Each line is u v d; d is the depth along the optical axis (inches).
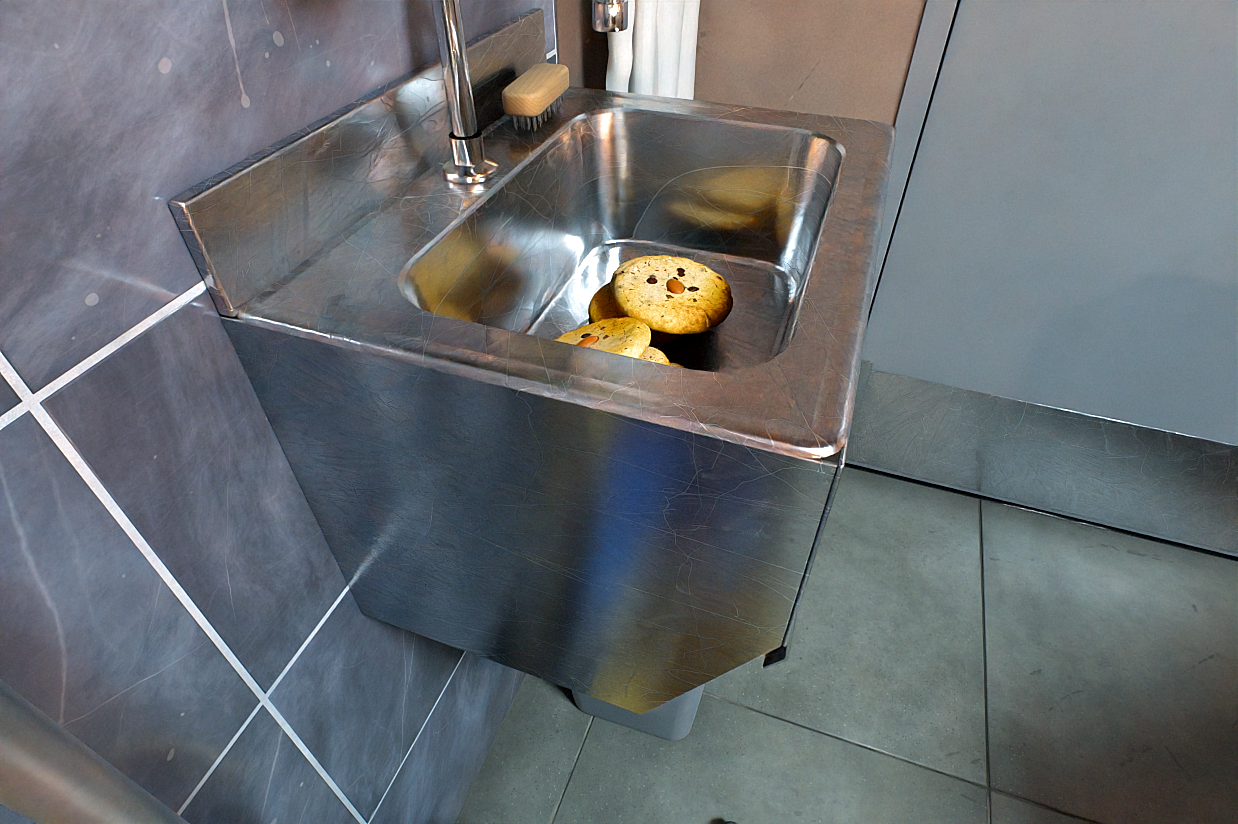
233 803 20.09
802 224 25.25
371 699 26.49
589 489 15.04
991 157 39.81
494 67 23.61
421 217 19.12
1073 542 52.77
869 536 53.40
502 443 15.07
